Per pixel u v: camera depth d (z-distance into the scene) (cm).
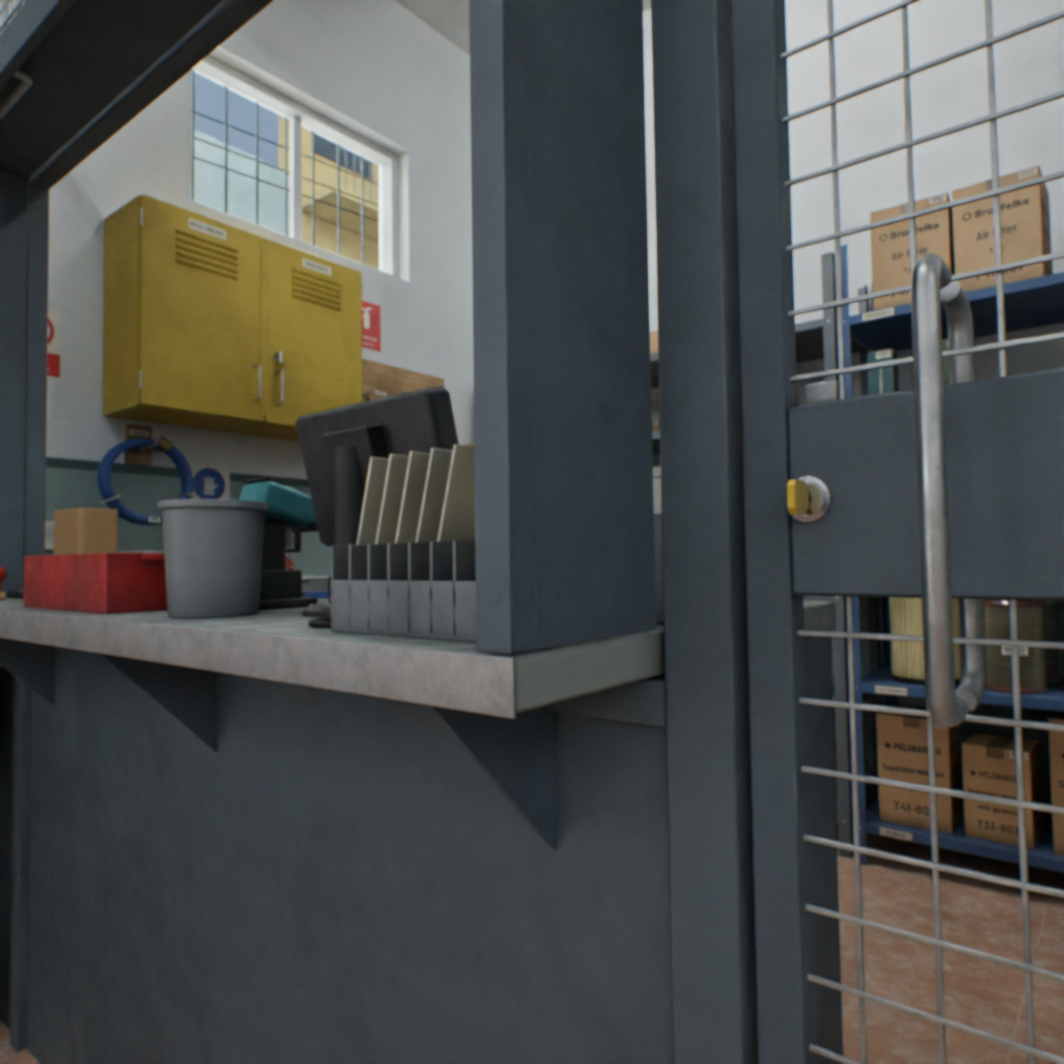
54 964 142.5
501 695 47.7
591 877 67.1
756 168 57.7
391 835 83.8
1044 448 45.8
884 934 190.5
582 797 67.9
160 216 222.7
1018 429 46.7
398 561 60.9
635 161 61.5
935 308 45.3
